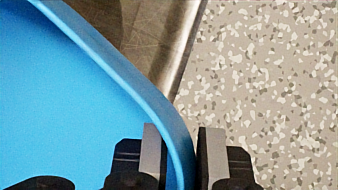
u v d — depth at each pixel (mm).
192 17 452
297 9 429
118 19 679
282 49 433
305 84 428
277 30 434
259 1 438
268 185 438
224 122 449
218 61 450
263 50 438
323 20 423
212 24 451
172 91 460
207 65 453
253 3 440
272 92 436
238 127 445
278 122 435
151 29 465
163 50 461
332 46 421
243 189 205
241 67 444
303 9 428
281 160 435
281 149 435
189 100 458
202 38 454
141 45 468
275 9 434
